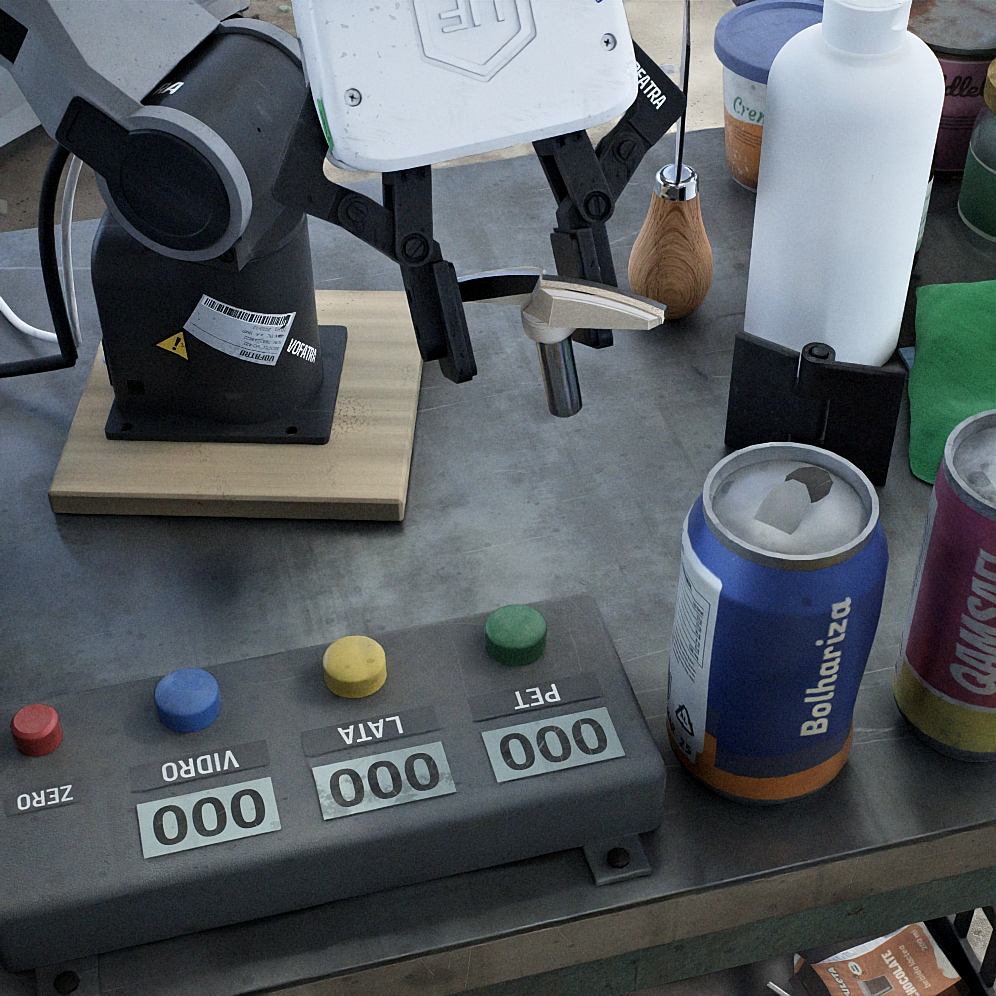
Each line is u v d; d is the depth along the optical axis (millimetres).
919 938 1311
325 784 577
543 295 570
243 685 610
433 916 580
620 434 760
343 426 745
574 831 589
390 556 705
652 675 657
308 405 750
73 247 869
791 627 540
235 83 662
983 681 589
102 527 719
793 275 750
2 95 2399
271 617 681
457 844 577
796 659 551
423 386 785
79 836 563
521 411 772
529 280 575
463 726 596
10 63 663
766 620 540
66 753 588
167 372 731
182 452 734
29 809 571
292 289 709
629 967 630
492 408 774
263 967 566
